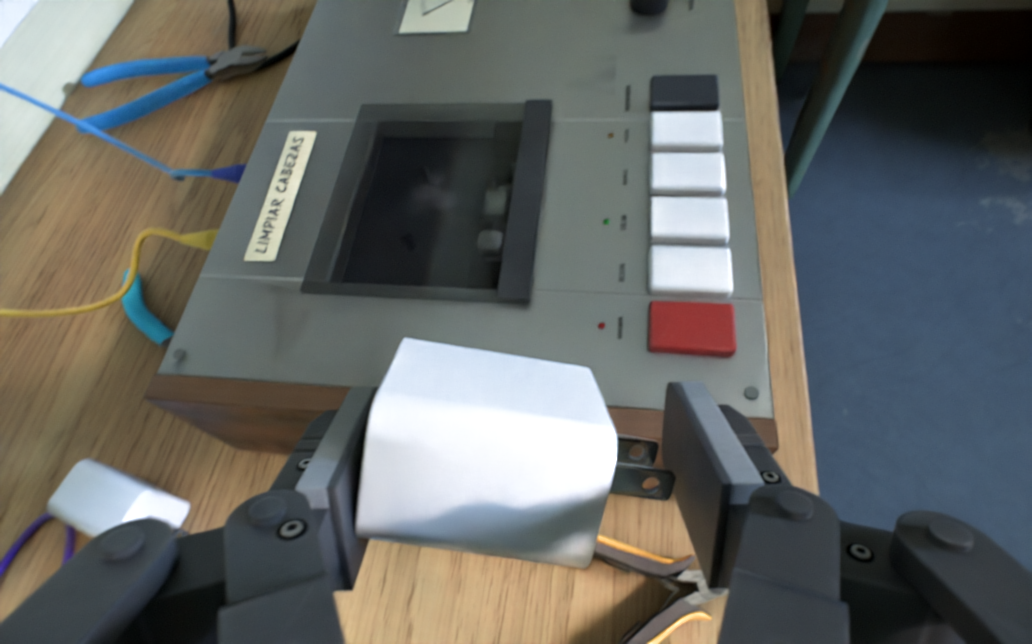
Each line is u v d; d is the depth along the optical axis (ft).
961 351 3.742
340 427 0.363
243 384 0.814
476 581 0.927
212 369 0.839
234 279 0.913
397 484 0.329
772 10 4.769
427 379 0.361
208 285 0.913
